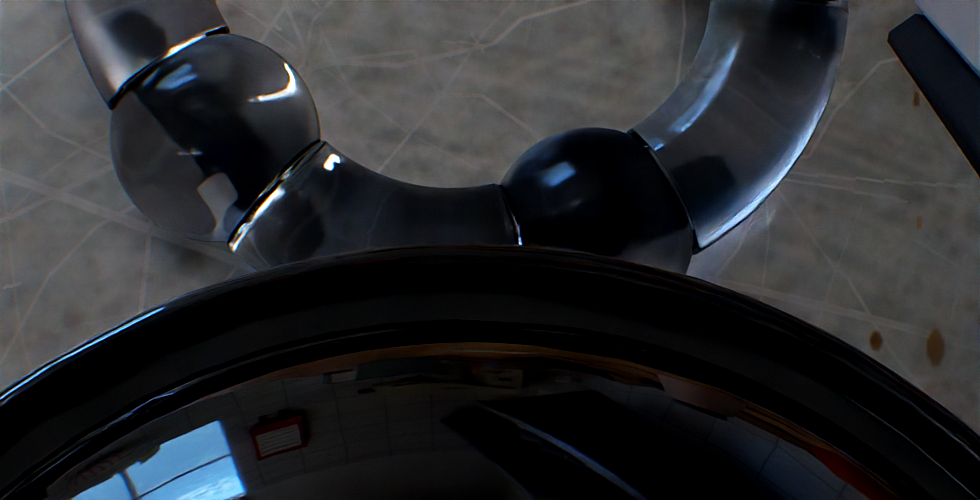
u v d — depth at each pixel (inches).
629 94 11.93
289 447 8.40
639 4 12.00
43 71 11.60
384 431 8.44
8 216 11.48
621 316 9.09
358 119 11.75
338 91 11.76
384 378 8.57
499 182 11.79
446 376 8.59
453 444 8.43
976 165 4.83
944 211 12.04
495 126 11.82
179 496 8.33
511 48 11.89
